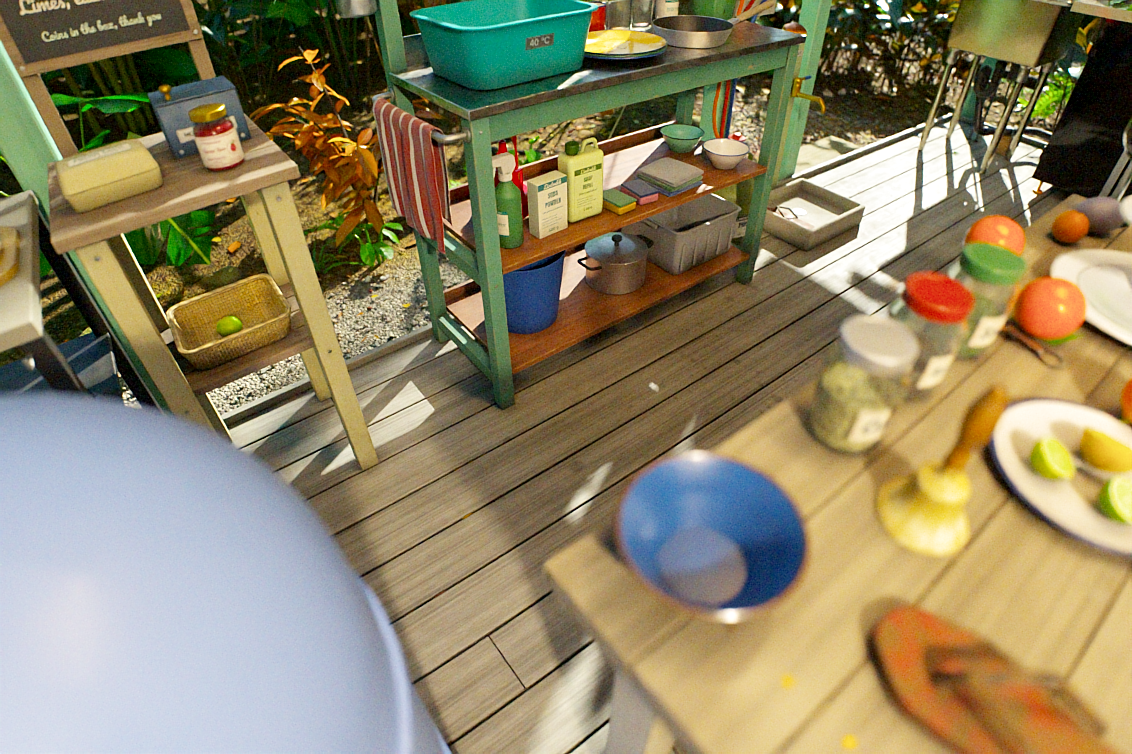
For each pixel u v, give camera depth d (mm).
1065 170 2620
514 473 1586
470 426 1713
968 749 367
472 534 1449
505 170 1416
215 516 326
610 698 1157
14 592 236
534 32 1226
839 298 2141
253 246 2869
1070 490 534
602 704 1149
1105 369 662
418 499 1528
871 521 521
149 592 270
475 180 1288
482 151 1252
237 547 323
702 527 516
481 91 1262
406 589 1341
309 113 2594
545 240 1566
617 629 457
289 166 1042
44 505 267
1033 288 674
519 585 1346
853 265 2306
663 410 1744
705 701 414
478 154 1251
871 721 398
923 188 2829
